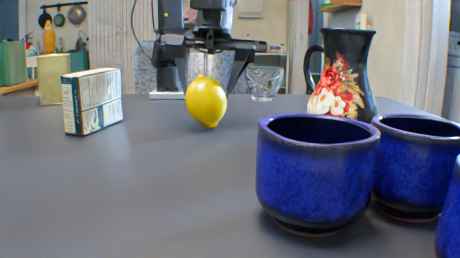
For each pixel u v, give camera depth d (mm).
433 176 186
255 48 449
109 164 324
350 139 231
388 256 174
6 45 1448
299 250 187
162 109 612
